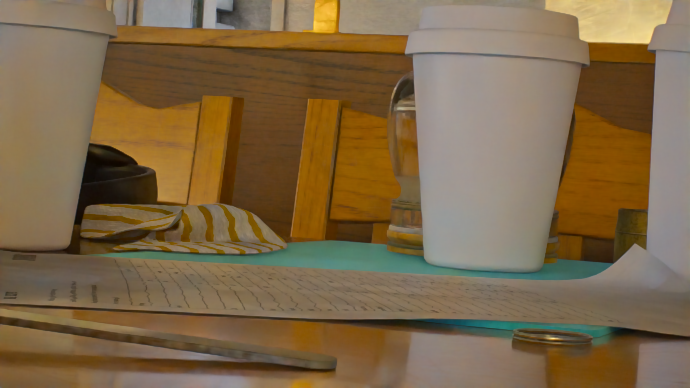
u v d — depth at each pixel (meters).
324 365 0.420
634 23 6.483
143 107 1.523
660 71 0.756
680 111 0.741
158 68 2.217
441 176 0.826
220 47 2.184
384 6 7.812
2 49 0.775
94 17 0.791
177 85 2.206
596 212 1.307
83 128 0.805
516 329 0.532
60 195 0.798
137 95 2.228
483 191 0.817
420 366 0.442
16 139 0.781
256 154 2.161
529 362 0.468
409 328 0.543
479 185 0.817
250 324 0.522
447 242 0.827
